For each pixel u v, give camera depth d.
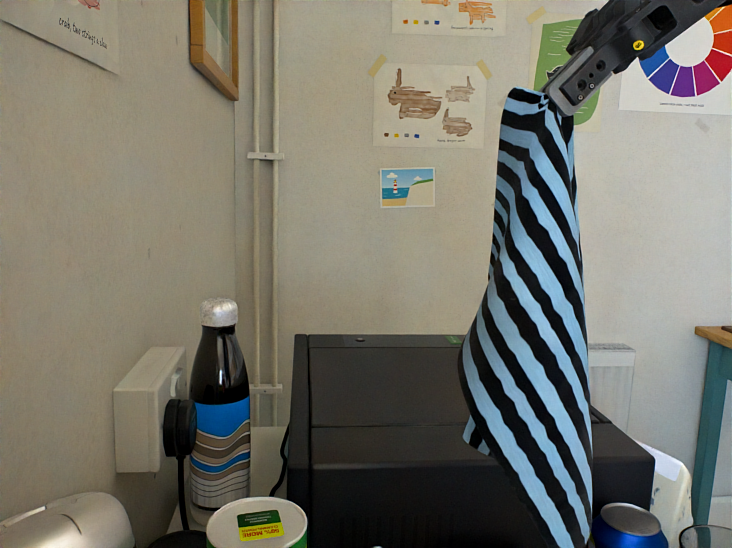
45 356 0.411
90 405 0.501
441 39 1.524
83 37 0.468
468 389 0.354
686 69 1.603
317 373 0.745
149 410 0.563
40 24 0.393
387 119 1.541
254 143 1.491
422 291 1.631
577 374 0.345
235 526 0.395
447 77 1.540
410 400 0.665
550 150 0.346
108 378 0.546
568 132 0.359
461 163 1.583
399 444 0.557
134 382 0.579
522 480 0.339
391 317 1.634
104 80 0.525
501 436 0.340
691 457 1.807
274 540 0.381
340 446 0.549
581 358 0.347
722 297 1.729
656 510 0.633
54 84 0.420
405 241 1.602
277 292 1.565
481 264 1.636
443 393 0.689
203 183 1.050
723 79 1.618
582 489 0.354
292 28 1.482
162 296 0.753
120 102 0.571
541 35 1.547
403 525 0.531
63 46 0.430
